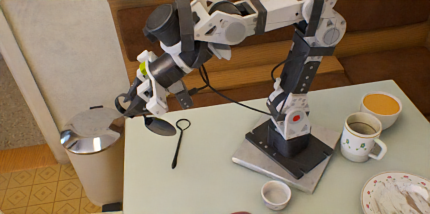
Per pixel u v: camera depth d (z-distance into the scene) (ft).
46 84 5.367
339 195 2.741
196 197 2.809
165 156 3.131
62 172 6.279
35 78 5.275
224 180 2.908
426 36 5.712
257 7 2.084
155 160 3.105
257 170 2.931
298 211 2.665
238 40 2.095
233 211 2.699
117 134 5.064
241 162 2.982
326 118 3.342
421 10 5.235
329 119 3.330
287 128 2.729
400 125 3.221
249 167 2.965
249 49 5.394
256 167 2.917
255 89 5.238
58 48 5.024
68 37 4.941
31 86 5.294
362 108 3.111
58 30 4.857
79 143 4.933
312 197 2.744
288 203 2.719
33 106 5.528
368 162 2.948
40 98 5.450
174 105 5.093
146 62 2.265
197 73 5.537
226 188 2.852
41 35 4.868
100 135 4.978
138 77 2.319
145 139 3.293
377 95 3.200
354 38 5.539
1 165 6.461
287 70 2.602
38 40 4.907
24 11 4.629
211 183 2.895
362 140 2.773
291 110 2.645
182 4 1.982
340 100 3.507
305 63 2.428
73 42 4.999
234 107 3.530
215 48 2.156
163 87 2.225
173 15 1.960
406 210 2.598
